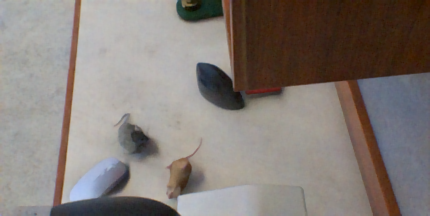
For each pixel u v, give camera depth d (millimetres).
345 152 957
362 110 914
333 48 535
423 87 673
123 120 1022
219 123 1007
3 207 1917
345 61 554
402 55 555
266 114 1015
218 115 1019
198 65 1014
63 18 2486
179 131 1000
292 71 560
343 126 990
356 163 942
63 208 334
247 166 948
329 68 561
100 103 1049
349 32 517
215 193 781
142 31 1164
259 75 560
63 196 930
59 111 2162
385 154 845
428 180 688
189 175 943
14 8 2538
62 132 1011
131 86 1072
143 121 1018
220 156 963
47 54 2353
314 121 1000
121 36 1157
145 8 1207
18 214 323
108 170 931
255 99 1038
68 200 925
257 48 524
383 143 849
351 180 923
